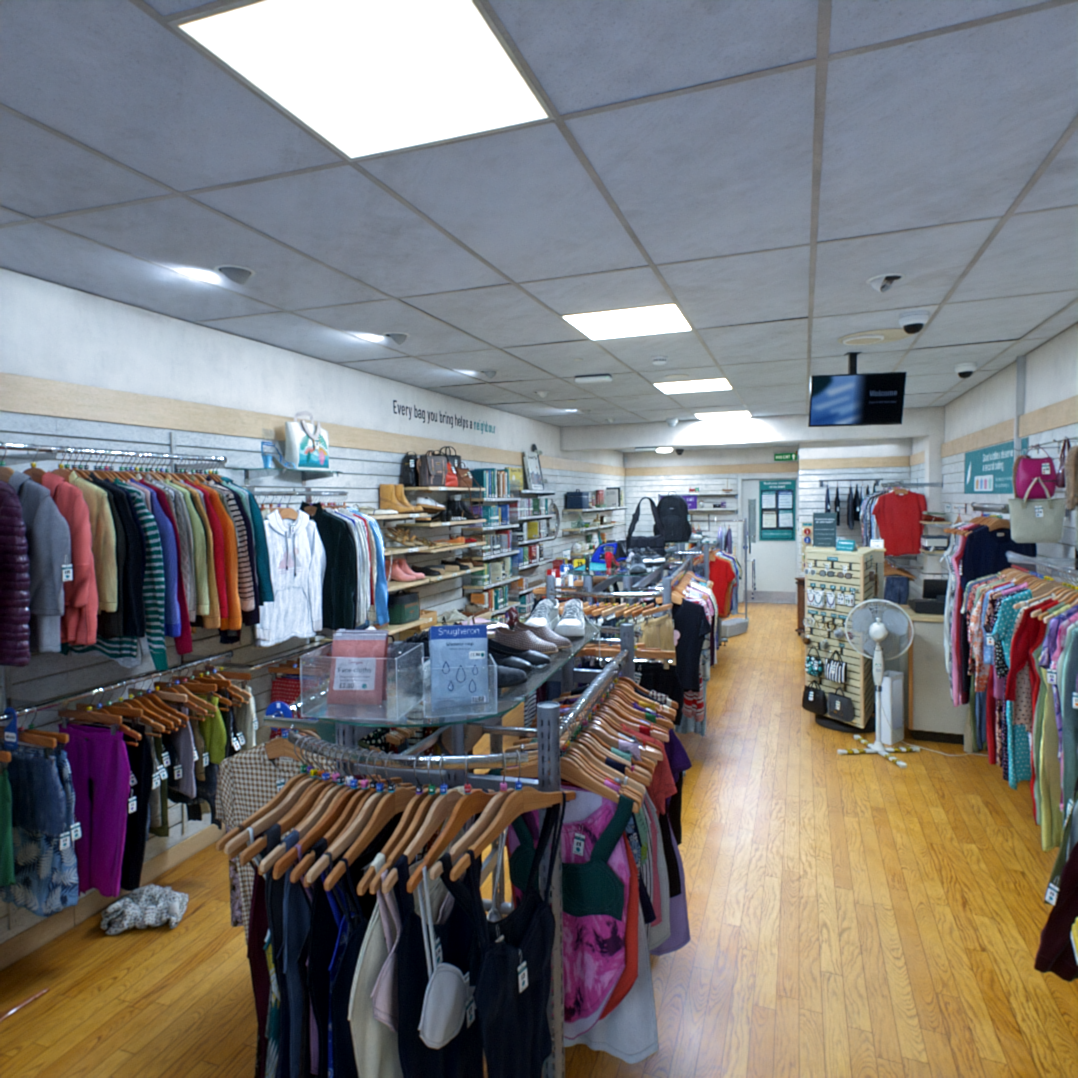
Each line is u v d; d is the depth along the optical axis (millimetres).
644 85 1657
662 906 2218
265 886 1538
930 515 7531
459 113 1753
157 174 2078
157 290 3192
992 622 3566
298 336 4082
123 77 1617
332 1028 1450
